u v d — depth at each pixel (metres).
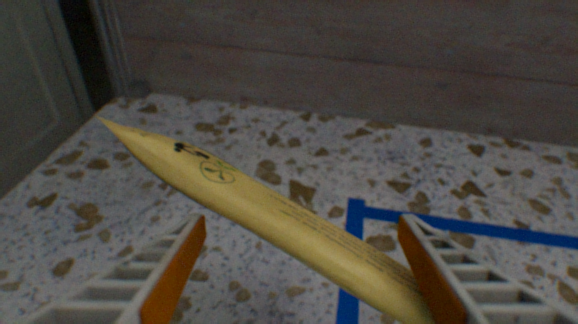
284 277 0.433
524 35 0.551
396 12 0.568
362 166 0.587
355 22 0.588
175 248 0.117
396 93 0.645
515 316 0.086
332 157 0.602
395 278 0.125
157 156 0.131
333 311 0.402
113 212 0.502
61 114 1.652
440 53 0.590
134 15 0.653
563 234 0.490
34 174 0.556
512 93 0.605
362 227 0.492
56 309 0.088
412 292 0.122
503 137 0.654
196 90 0.720
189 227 0.133
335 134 0.650
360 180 0.562
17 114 1.436
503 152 0.622
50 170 0.563
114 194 0.528
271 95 0.695
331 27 0.600
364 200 0.530
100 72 2.529
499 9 0.537
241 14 0.616
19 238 0.465
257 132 0.650
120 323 0.082
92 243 0.463
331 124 0.674
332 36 0.608
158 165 0.131
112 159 0.586
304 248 0.123
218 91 0.712
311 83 0.665
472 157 0.610
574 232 0.493
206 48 0.664
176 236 0.126
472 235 0.486
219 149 0.611
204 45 0.661
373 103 0.664
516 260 0.457
